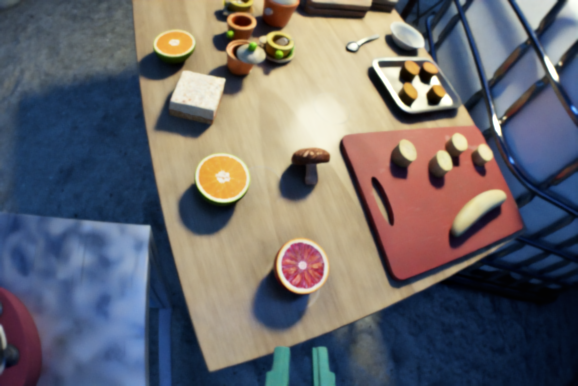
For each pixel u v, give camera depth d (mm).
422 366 1182
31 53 1330
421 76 741
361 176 562
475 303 1363
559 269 1084
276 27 694
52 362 330
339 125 613
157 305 886
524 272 1093
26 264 371
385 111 662
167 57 543
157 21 623
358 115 637
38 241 389
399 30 798
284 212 513
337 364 1118
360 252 516
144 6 636
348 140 587
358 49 731
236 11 662
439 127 672
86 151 1211
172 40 558
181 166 502
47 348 336
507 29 749
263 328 434
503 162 736
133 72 1424
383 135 615
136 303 398
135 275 413
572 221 751
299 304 460
